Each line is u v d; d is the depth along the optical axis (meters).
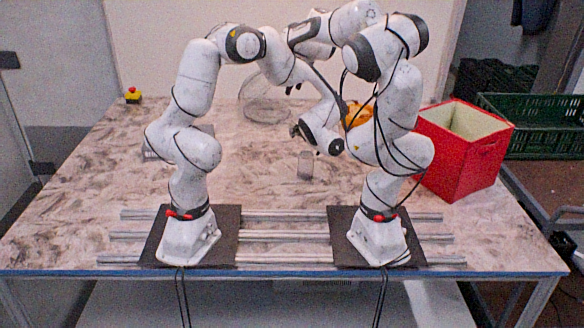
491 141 1.501
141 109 2.190
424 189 1.655
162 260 1.237
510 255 1.357
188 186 1.186
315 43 1.290
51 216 1.450
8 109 2.625
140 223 1.434
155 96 2.336
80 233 1.383
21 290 2.265
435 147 1.556
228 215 1.429
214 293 2.008
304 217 1.465
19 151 2.778
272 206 1.535
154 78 2.283
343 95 2.365
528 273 1.307
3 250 1.307
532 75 3.442
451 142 1.486
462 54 5.096
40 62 2.359
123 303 1.944
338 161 1.813
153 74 2.270
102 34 2.288
